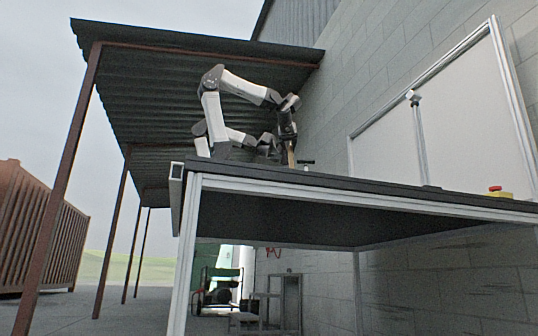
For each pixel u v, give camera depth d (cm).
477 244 135.6
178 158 576.4
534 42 123.5
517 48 129.8
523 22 128.8
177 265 61.5
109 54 296.9
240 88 117.5
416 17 194.9
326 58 326.3
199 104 399.3
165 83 348.5
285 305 347.3
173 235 161.1
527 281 114.7
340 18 305.4
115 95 363.1
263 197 88.0
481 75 130.1
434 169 148.5
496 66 123.9
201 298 657.3
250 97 120.3
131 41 285.8
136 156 537.9
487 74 127.4
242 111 433.2
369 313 201.6
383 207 83.1
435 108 152.8
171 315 58.5
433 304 154.0
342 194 78.4
